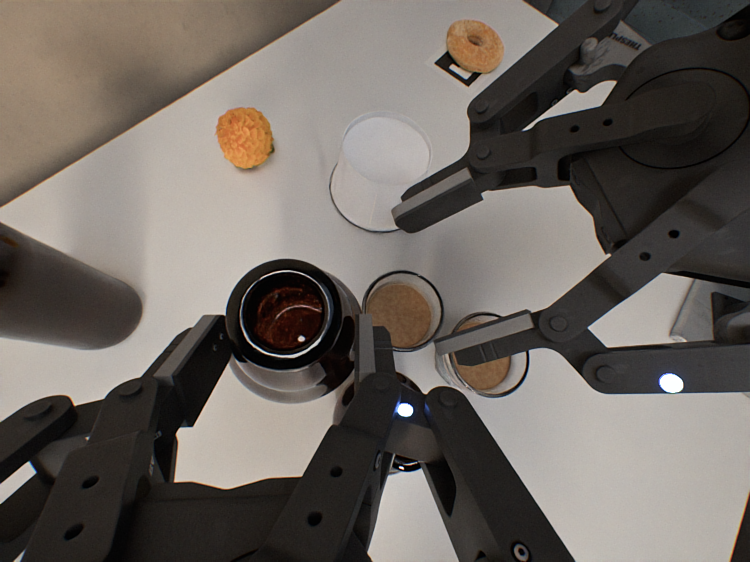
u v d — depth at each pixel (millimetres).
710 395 376
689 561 316
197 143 394
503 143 120
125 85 479
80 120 464
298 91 440
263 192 384
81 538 53
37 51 384
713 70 95
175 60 510
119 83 471
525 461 326
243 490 67
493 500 65
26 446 73
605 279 98
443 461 91
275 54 456
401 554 287
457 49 478
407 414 90
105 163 370
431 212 142
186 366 100
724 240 89
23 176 455
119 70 461
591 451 337
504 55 520
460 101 474
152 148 384
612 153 104
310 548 53
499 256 398
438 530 297
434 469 91
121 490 60
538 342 112
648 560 311
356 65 470
